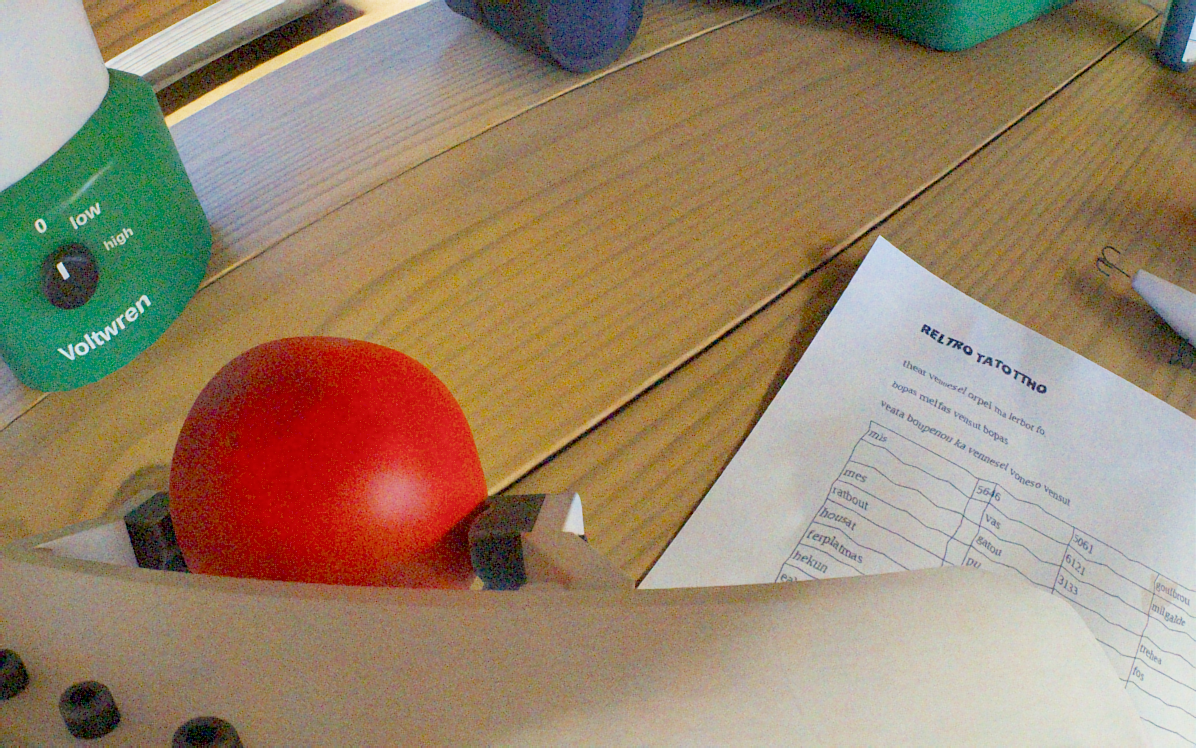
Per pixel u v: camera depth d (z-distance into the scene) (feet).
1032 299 0.820
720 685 0.197
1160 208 0.929
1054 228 0.898
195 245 0.878
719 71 1.130
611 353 0.793
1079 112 1.080
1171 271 0.847
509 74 1.147
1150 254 0.867
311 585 0.266
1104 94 1.125
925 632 0.207
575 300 0.841
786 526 0.663
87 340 0.756
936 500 0.668
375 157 1.028
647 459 0.714
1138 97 1.129
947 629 0.206
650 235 0.900
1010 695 0.171
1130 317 0.799
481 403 0.761
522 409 0.754
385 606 0.246
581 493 0.695
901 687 0.184
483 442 0.732
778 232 0.897
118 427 0.755
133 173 0.729
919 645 0.201
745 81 1.110
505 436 0.736
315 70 1.212
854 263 0.862
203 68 1.512
